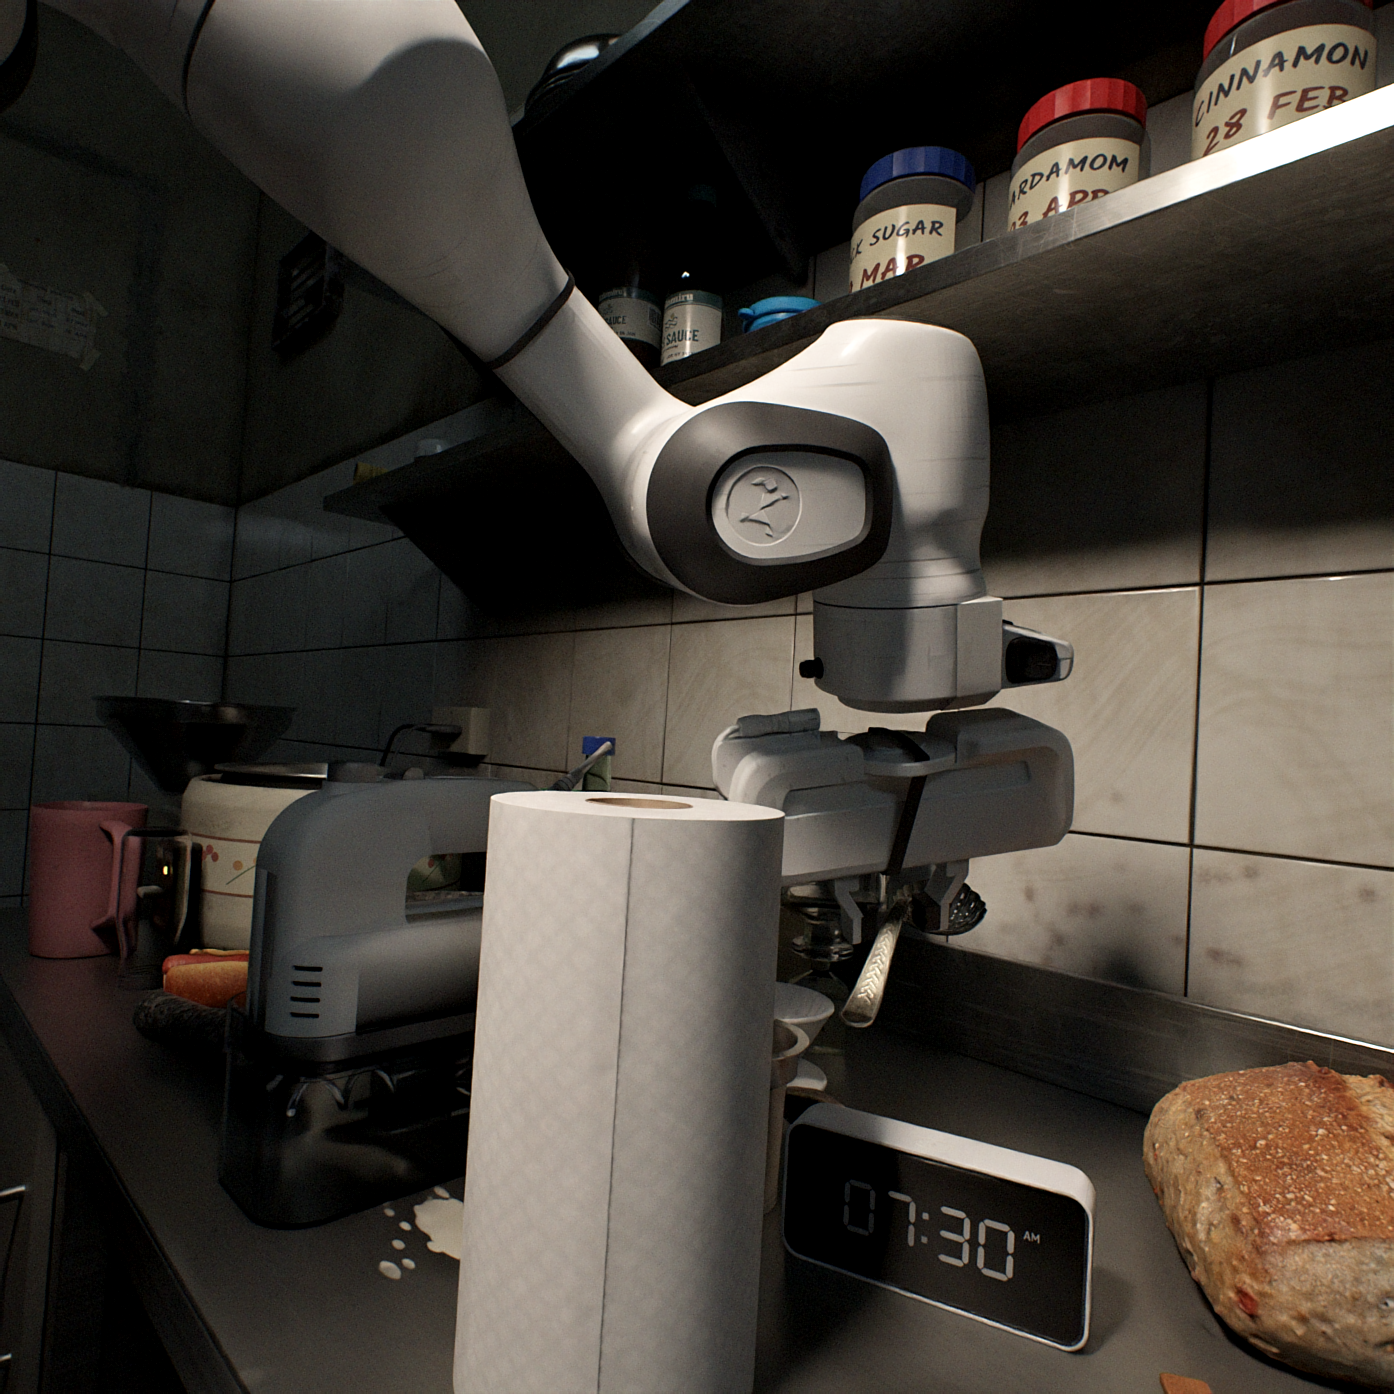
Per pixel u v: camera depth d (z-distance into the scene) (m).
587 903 0.314
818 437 0.379
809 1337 0.390
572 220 1.116
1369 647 0.602
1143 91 0.734
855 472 0.385
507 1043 0.327
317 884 0.472
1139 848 0.699
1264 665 0.646
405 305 1.371
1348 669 0.610
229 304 2.357
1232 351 0.635
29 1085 0.769
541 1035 0.318
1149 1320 0.416
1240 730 0.654
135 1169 0.497
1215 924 0.658
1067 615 0.752
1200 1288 0.444
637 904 0.313
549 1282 0.311
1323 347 0.621
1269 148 0.444
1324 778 0.616
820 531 0.387
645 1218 0.311
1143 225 0.493
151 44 0.317
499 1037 0.331
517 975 0.325
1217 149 0.513
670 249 1.156
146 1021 0.680
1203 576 0.681
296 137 0.323
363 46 0.312
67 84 2.101
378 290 1.328
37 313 2.068
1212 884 0.661
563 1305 0.310
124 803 0.989
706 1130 0.320
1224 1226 0.404
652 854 0.314
